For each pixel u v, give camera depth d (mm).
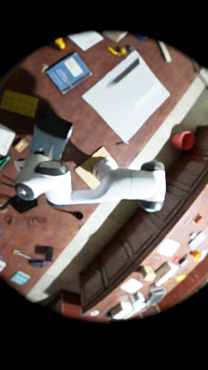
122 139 1130
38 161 460
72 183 1133
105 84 981
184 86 1124
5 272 1216
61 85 894
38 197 1097
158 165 510
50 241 1232
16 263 1215
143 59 984
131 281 1670
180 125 2189
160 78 1058
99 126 1059
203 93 2129
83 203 485
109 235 2453
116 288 1653
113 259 2062
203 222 1687
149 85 1013
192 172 1816
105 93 1000
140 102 1052
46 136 748
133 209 2418
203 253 1880
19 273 1240
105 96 1006
